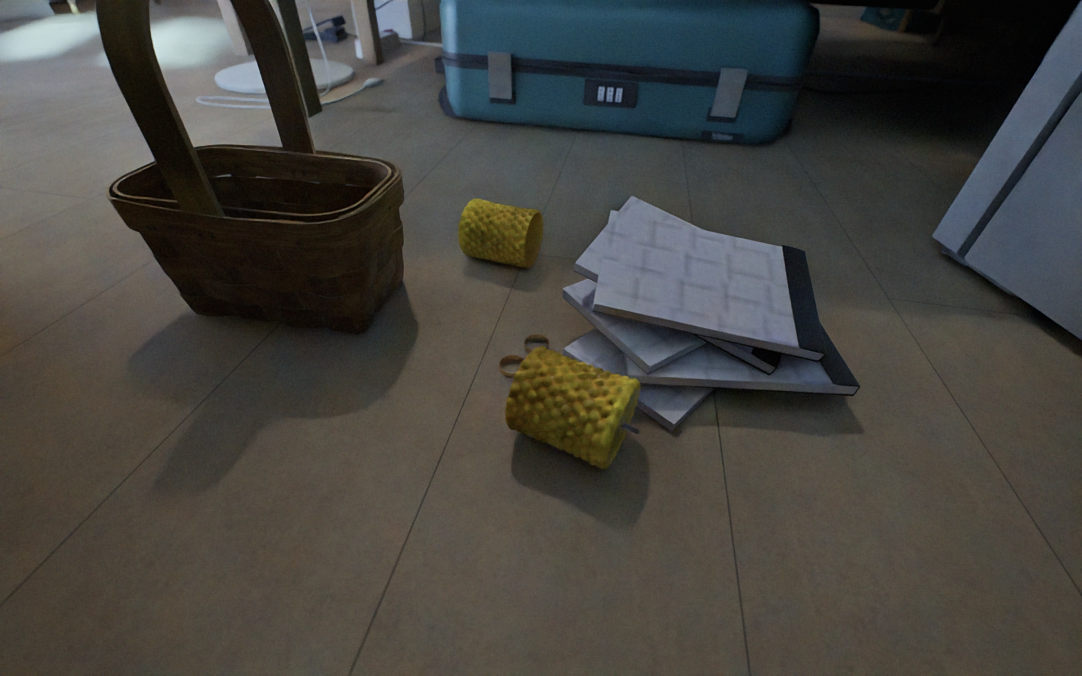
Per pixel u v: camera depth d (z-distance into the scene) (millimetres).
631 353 352
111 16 264
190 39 1466
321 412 348
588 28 745
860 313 463
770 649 239
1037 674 234
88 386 361
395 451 324
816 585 264
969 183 511
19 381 362
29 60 1184
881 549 281
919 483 317
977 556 279
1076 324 418
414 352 401
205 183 316
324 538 276
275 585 255
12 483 297
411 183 672
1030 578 270
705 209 635
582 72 784
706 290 363
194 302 413
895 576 269
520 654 234
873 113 1037
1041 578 270
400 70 1222
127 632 236
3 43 1334
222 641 235
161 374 372
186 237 346
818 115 1011
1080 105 411
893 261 543
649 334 364
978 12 1710
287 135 419
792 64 727
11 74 1073
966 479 320
